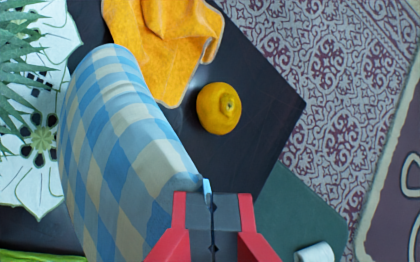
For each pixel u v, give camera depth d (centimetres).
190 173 15.8
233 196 13.9
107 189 22.5
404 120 145.9
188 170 16.1
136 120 22.1
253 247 12.1
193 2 58.0
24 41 45.4
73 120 33.1
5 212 51.6
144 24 58.6
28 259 49.0
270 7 136.1
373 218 137.6
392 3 151.1
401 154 143.9
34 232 52.3
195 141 59.8
